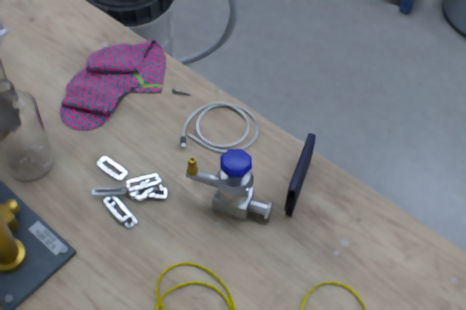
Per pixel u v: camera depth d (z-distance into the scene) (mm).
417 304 791
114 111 977
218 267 817
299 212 873
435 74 2330
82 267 809
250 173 820
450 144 2120
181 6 2521
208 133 956
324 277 812
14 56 1048
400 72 2329
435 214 1941
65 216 856
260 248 836
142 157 924
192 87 1014
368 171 2037
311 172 917
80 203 870
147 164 916
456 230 1906
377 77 2307
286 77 2289
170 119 971
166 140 945
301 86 2264
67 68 1033
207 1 2545
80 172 903
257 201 855
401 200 1970
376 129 2150
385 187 1999
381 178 2021
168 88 1011
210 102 995
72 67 1035
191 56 1960
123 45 1052
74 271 805
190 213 867
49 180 893
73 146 932
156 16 1631
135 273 807
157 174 887
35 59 1044
